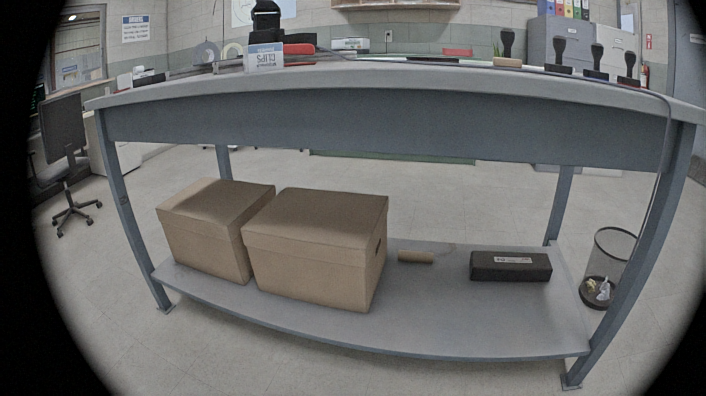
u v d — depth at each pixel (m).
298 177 2.406
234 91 0.526
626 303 0.530
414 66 0.496
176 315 0.992
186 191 1.090
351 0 2.852
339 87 0.484
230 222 0.888
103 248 1.313
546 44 2.069
